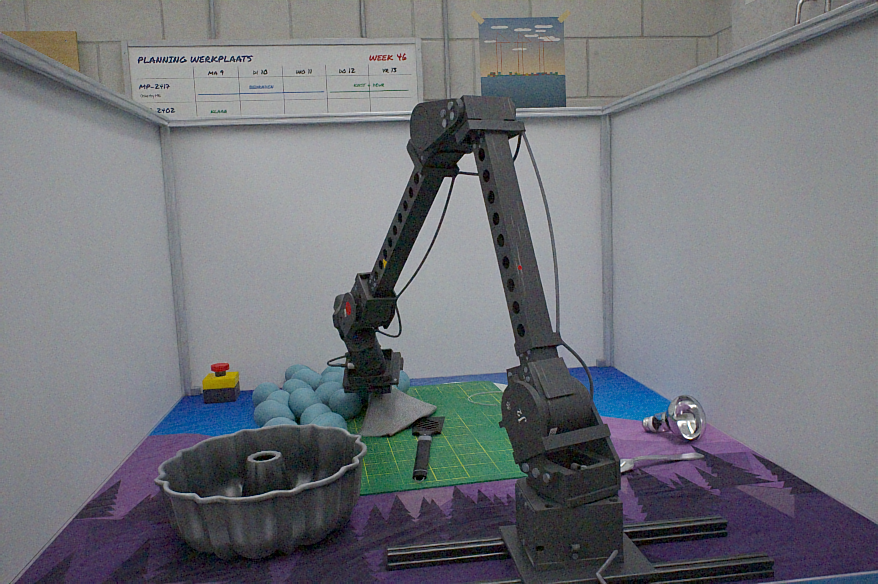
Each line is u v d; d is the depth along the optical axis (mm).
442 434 1291
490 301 1742
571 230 1748
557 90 2476
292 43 2302
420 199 1027
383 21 2371
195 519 829
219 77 2286
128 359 1289
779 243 1059
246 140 1631
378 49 2345
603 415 1375
